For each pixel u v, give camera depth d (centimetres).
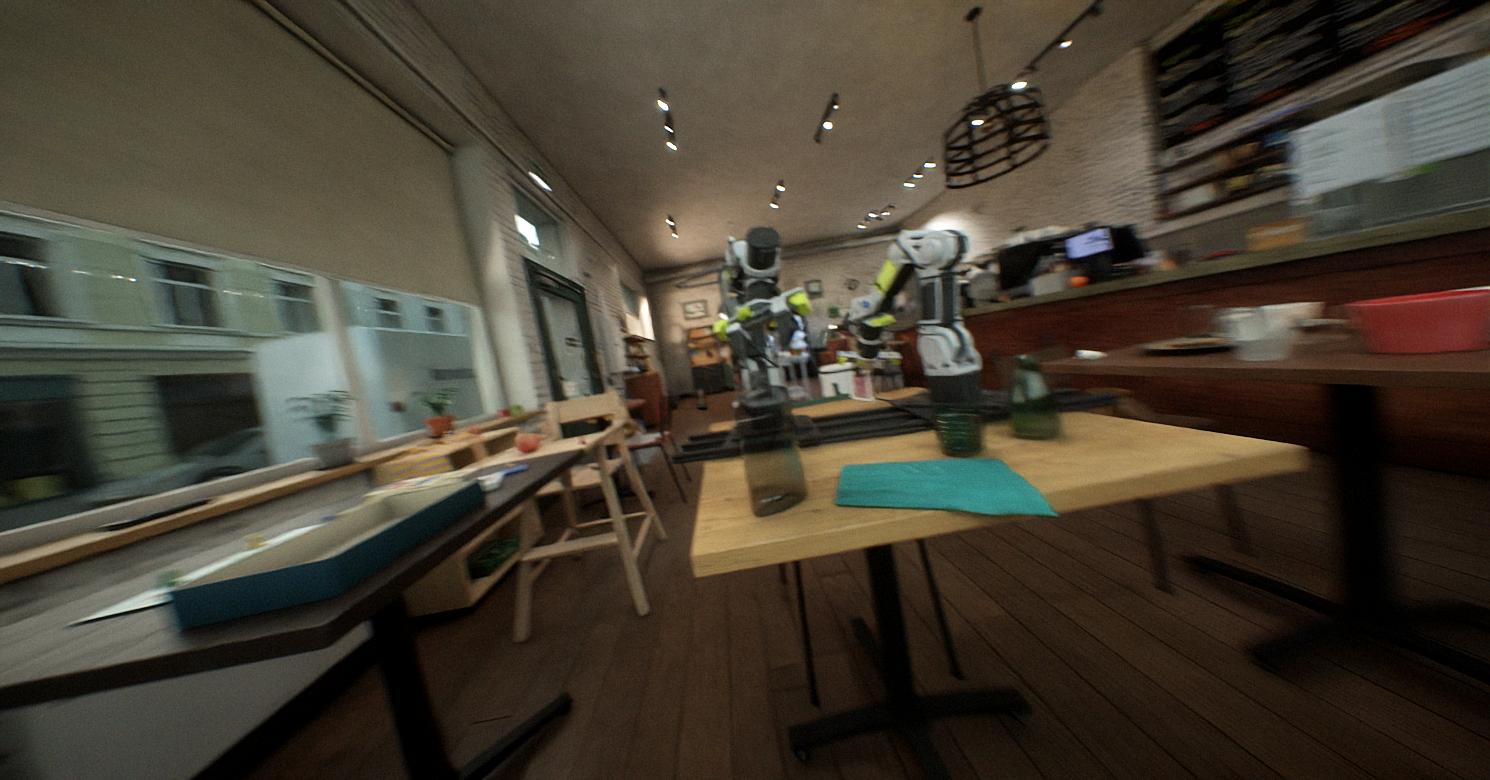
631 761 78.3
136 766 73.2
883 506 37.6
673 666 101.1
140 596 50.6
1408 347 54.8
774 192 559.5
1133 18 330.5
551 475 83.5
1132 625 88.2
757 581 131.7
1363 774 56.6
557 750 83.7
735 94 333.7
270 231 138.4
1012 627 93.8
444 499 57.8
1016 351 290.3
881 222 822.5
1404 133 117.6
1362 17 248.9
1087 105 418.7
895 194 663.2
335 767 89.6
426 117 227.1
